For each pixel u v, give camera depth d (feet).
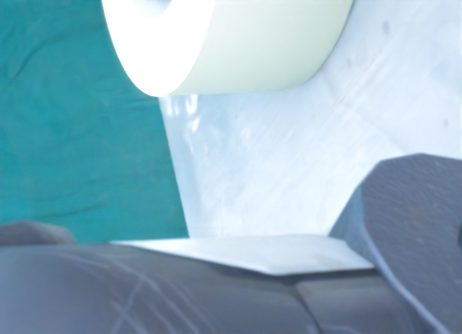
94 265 0.166
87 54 3.329
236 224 0.614
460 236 0.205
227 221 0.626
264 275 0.177
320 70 0.513
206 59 0.482
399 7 0.449
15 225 0.181
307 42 0.491
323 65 0.510
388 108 0.461
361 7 0.476
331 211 0.512
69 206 3.060
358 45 0.480
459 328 0.182
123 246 0.180
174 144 0.697
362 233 0.196
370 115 0.475
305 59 0.501
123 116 3.225
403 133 0.451
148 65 0.535
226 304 0.166
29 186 3.051
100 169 3.137
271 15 0.471
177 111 0.688
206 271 0.173
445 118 0.424
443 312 0.184
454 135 0.419
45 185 3.068
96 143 3.166
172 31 0.502
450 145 0.422
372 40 0.469
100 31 3.377
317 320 0.175
